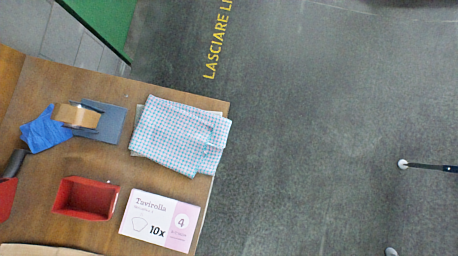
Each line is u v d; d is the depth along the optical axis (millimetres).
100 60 1400
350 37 1816
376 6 1837
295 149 1742
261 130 1756
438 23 1820
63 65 899
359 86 1782
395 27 1821
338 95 1776
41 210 852
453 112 1761
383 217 1696
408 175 1722
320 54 1805
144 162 865
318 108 1768
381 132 1750
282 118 1763
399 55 1802
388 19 1827
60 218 849
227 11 1840
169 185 857
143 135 857
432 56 1799
